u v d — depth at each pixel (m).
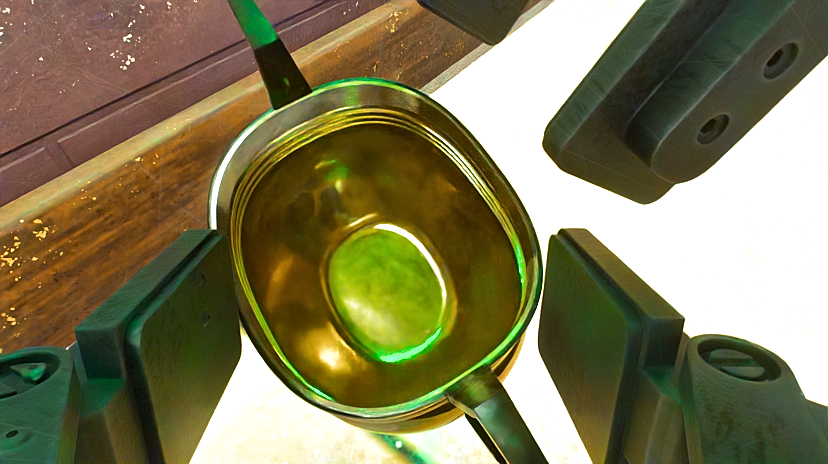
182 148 0.374
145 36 0.387
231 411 0.262
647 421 0.067
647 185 0.089
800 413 0.052
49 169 0.371
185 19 0.408
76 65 0.356
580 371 0.086
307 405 0.264
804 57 0.068
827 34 0.066
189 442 0.079
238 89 0.404
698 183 0.389
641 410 0.069
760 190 0.384
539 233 0.352
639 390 0.069
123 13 0.366
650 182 0.089
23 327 0.332
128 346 0.064
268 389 0.270
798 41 0.065
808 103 0.471
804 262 0.333
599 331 0.078
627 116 0.075
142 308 0.068
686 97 0.069
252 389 0.270
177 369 0.075
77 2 0.339
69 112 0.365
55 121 0.360
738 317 0.302
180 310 0.076
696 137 0.072
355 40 0.482
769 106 0.073
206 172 0.403
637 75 0.069
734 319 0.301
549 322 0.103
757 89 0.069
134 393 0.066
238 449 0.248
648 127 0.073
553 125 0.077
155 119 0.424
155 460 0.070
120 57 0.378
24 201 0.311
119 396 0.062
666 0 0.065
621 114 0.074
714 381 0.057
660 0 0.066
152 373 0.067
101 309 0.065
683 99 0.069
